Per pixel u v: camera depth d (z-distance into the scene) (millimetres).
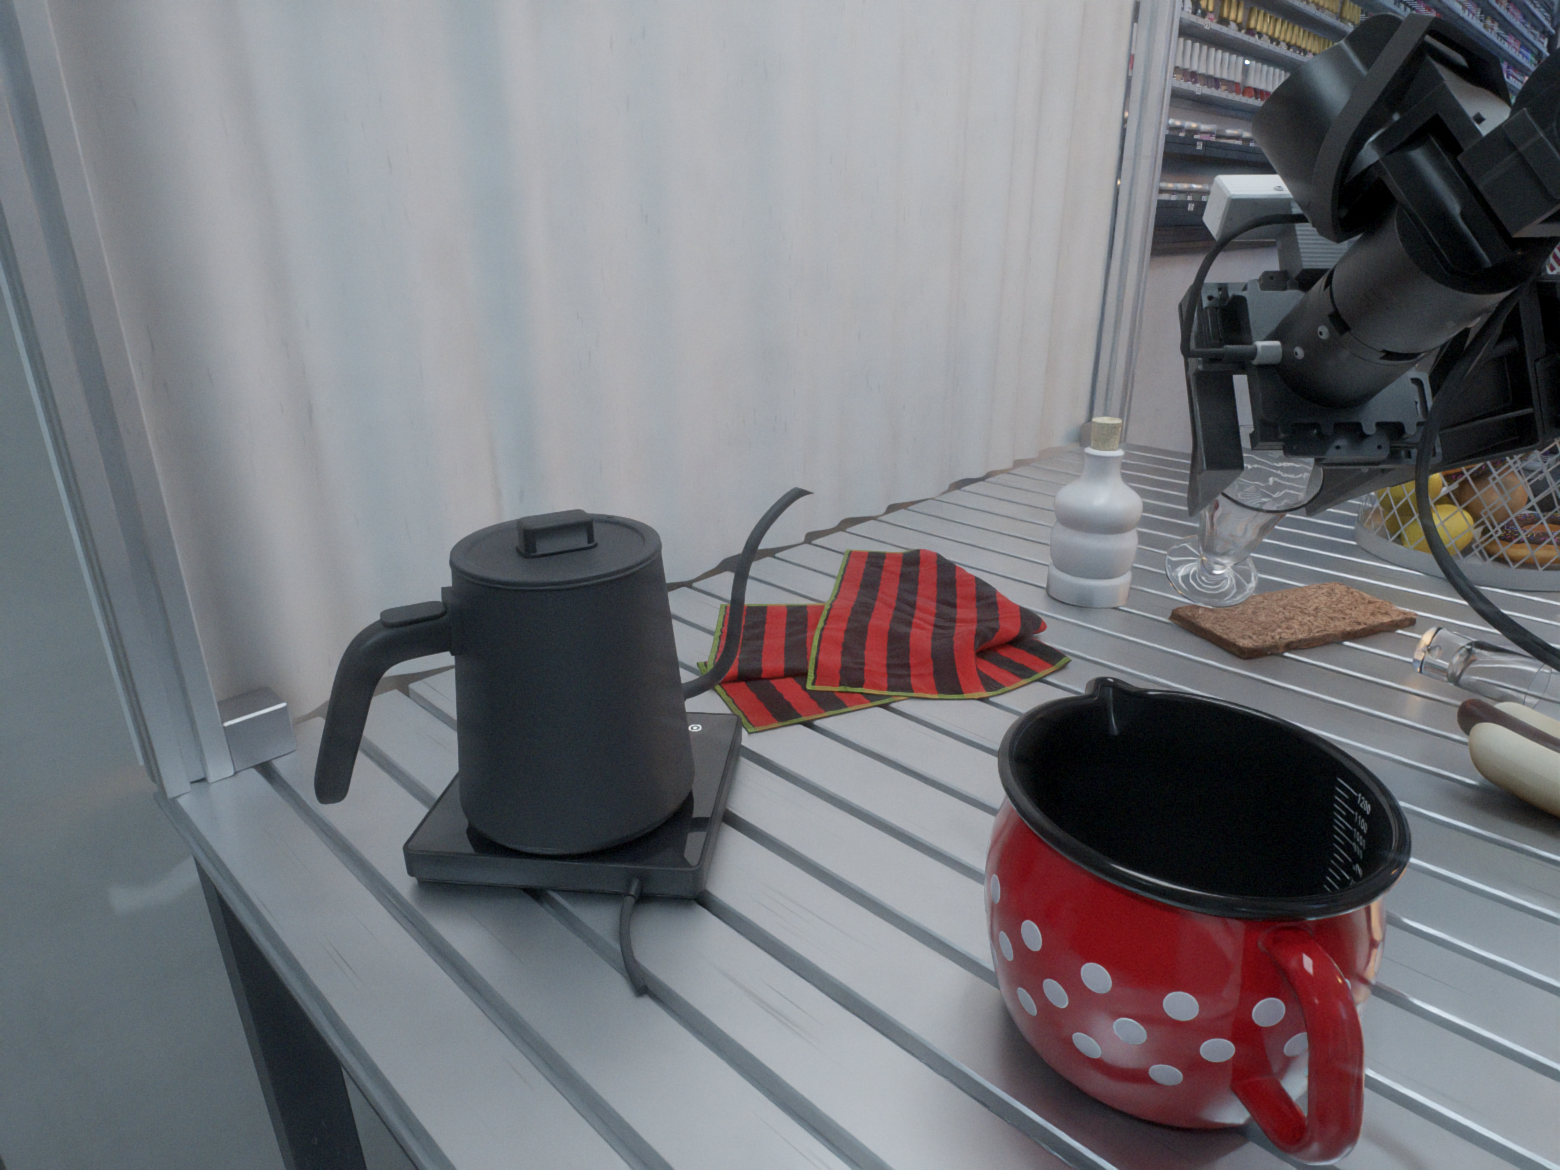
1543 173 310
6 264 470
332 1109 689
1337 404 447
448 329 680
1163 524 1061
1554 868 503
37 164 456
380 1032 407
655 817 492
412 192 627
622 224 774
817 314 962
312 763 607
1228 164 1914
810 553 976
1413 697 682
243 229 569
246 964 613
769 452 953
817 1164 349
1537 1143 353
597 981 434
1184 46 1642
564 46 686
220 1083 846
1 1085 714
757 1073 395
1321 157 377
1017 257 1190
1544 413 526
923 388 1103
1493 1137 357
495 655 448
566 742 457
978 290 1157
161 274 540
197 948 801
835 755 614
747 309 895
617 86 737
